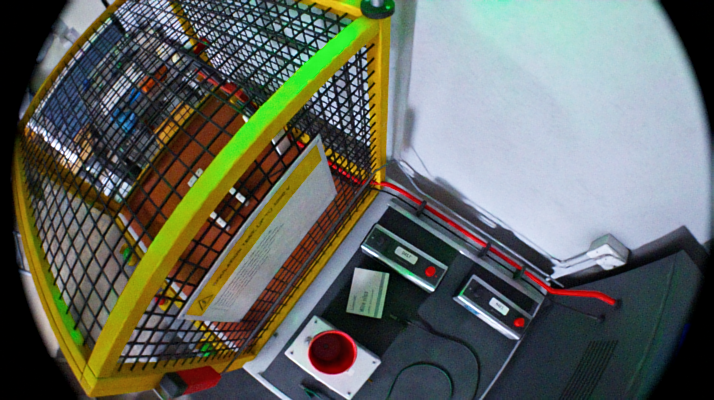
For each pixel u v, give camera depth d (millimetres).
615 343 408
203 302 398
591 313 570
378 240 835
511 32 391
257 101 1139
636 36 239
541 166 585
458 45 483
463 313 844
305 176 478
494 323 770
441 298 864
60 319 251
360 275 840
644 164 372
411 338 827
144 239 946
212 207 325
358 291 824
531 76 433
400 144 900
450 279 882
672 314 291
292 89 351
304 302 878
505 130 579
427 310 854
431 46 524
